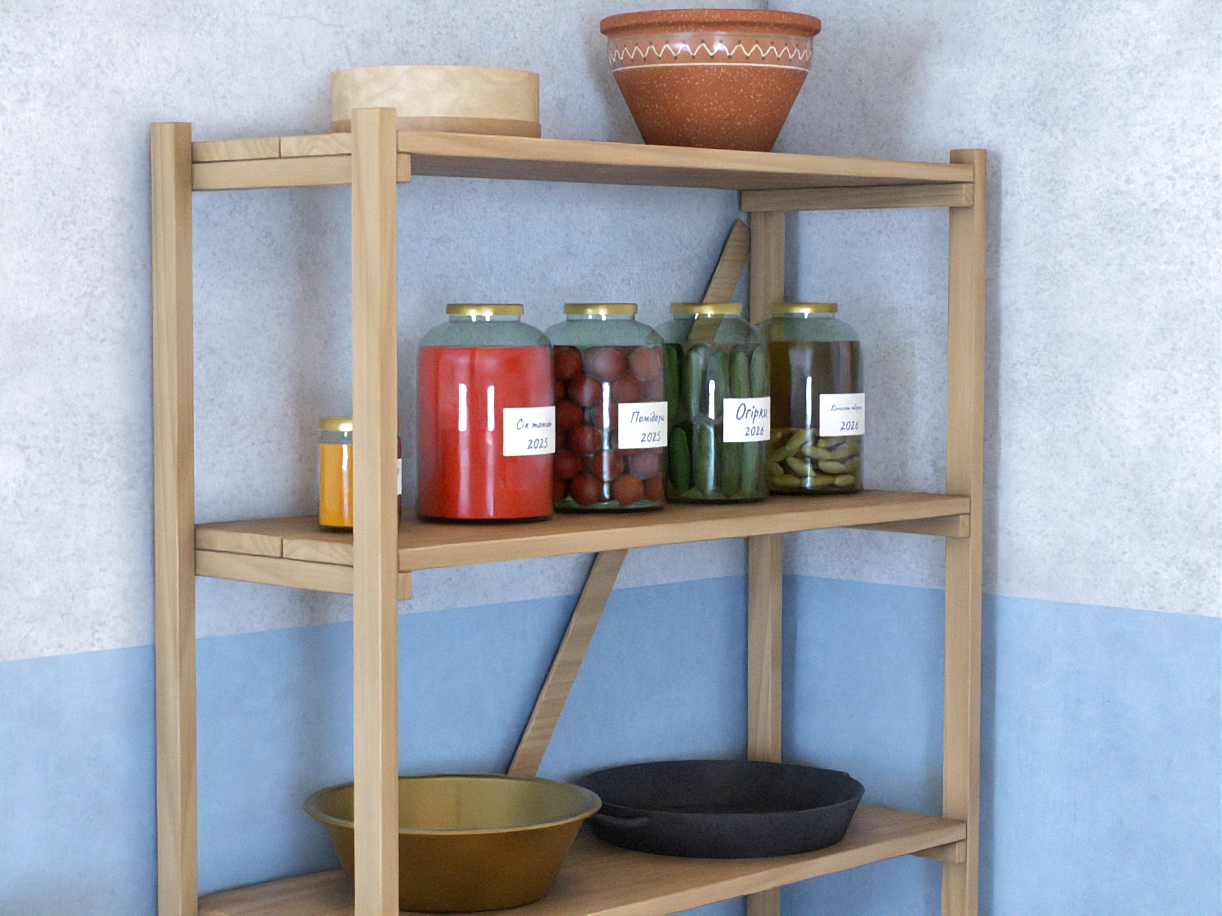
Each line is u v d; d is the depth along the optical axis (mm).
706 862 2963
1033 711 3196
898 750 3344
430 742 3061
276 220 2858
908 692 3329
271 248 2855
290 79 2863
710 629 3413
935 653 3296
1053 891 3187
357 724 2513
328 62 2901
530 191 3137
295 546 2606
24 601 2646
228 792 2847
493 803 2942
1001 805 3236
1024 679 3203
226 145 2654
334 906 2747
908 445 3311
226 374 2818
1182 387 3030
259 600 2866
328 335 2919
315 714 2931
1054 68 3132
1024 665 3202
